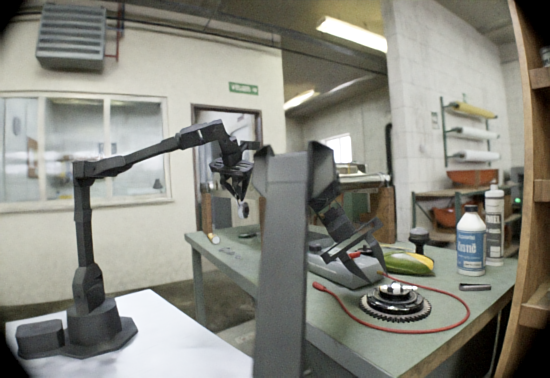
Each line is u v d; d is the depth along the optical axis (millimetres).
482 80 3503
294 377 197
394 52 2547
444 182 2845
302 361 208
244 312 2191
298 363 201
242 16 3259
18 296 2212
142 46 2835
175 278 2981
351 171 1099
